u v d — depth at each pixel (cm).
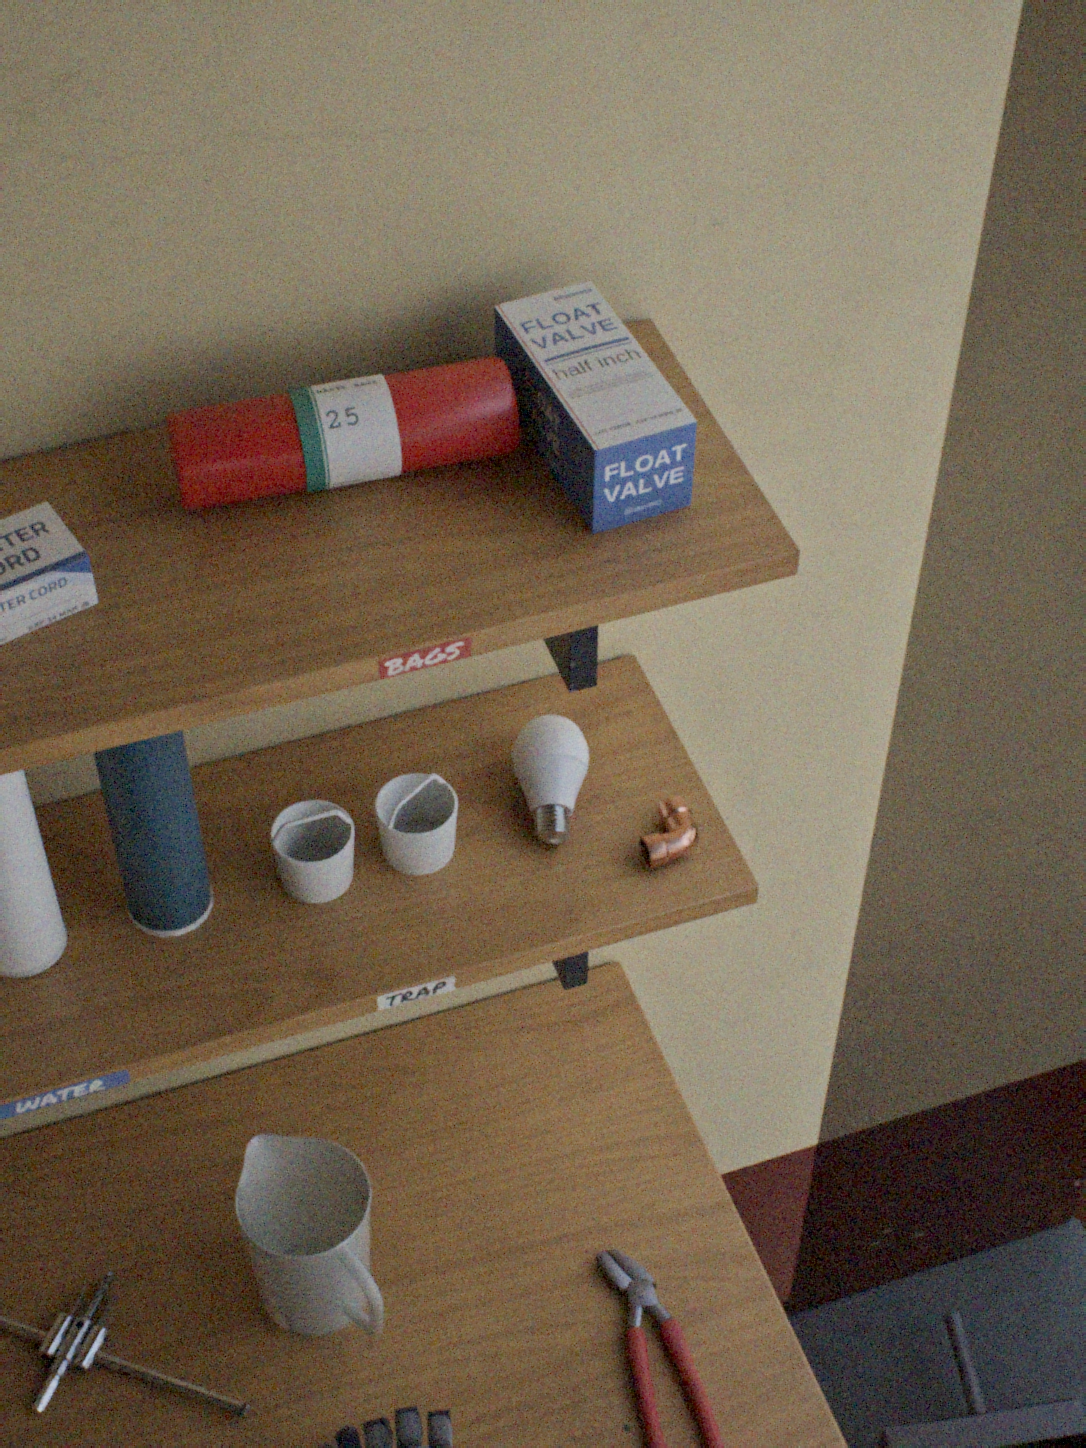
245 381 145.0
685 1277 185.2
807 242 152.9
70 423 142.6
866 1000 230.0
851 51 142.5
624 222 146.2
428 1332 181.9
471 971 156.1
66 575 130.2
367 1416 176.9
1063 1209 285.5
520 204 142.3
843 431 167.6
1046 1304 281.1
